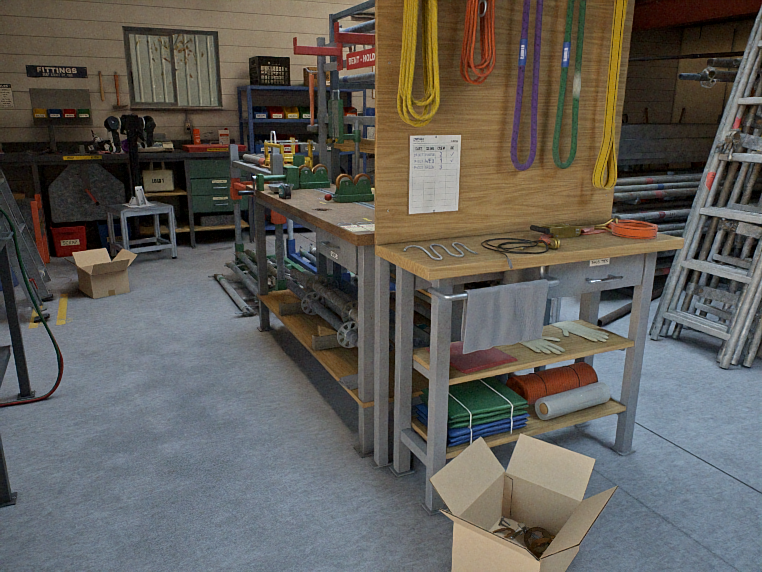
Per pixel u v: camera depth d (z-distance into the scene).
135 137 5.093
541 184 2.177
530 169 2.139
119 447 2.333
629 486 2.098
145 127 5.127
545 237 2.041
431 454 1.907
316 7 6.411
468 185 2.046
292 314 3.202
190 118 6.151
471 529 1.606
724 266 3.241
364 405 2.224
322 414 2.594
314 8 6.405
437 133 1.947
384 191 1.917
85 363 3.115
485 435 2.020
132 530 1.869
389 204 1.936
